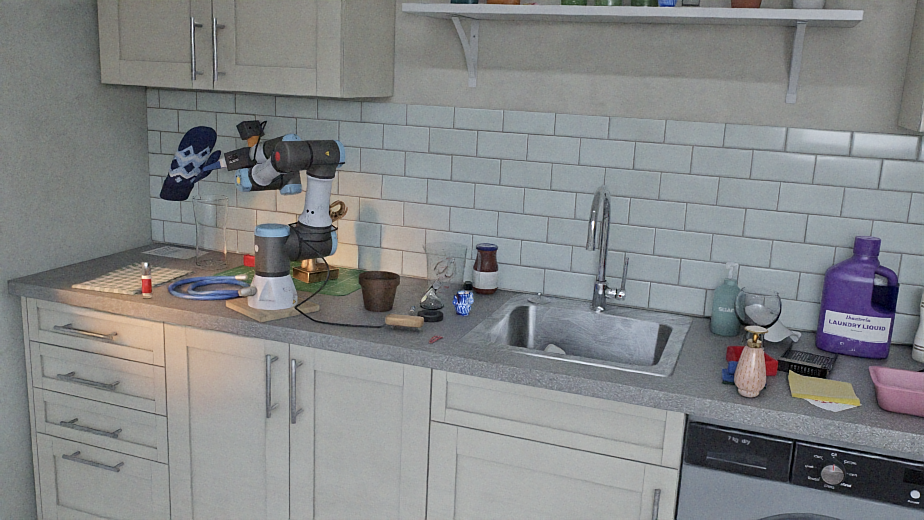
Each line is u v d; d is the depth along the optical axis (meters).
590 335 2.272
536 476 1.914
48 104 2.423
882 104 2.026
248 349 2.128
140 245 2.854
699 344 2.039
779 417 1.645
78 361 2.349
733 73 2.132
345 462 2.097
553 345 2.200
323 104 2.559
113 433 2.303
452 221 2.480
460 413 1.944
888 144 2.030
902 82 2.001
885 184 2.049
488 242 2.452
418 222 2.521
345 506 2.123
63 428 2.421
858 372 1.888
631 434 1.812
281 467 2.163
